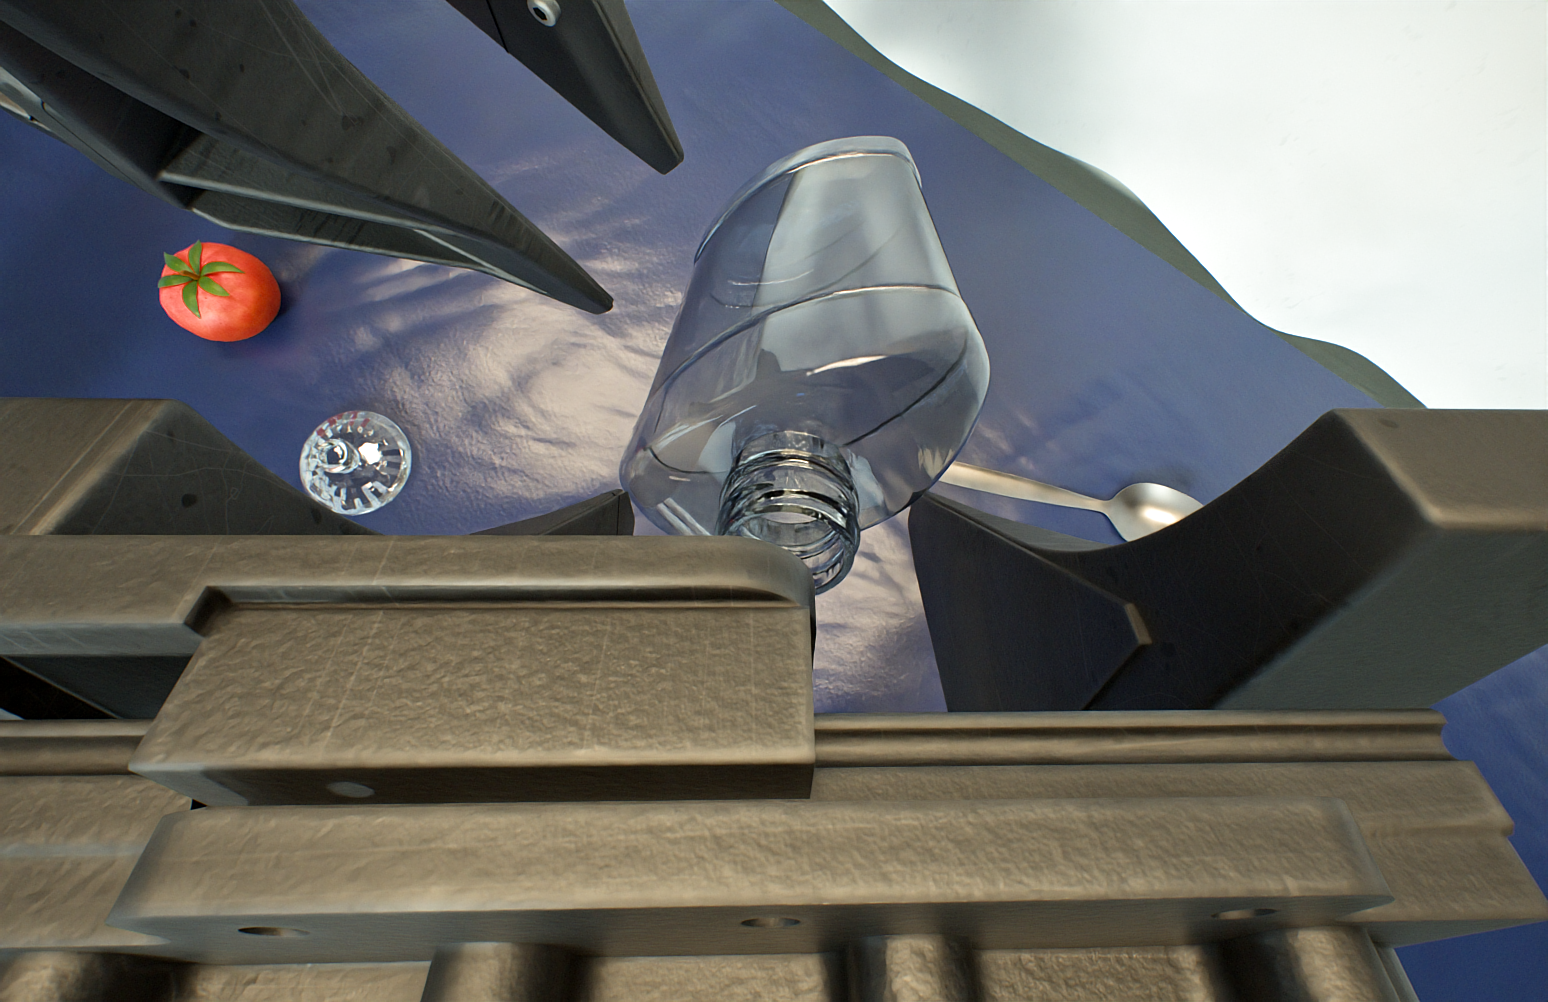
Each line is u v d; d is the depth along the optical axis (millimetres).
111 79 64
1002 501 445
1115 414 458
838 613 427
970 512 123
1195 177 438
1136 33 380
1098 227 477
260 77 77
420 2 464
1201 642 59
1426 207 350
